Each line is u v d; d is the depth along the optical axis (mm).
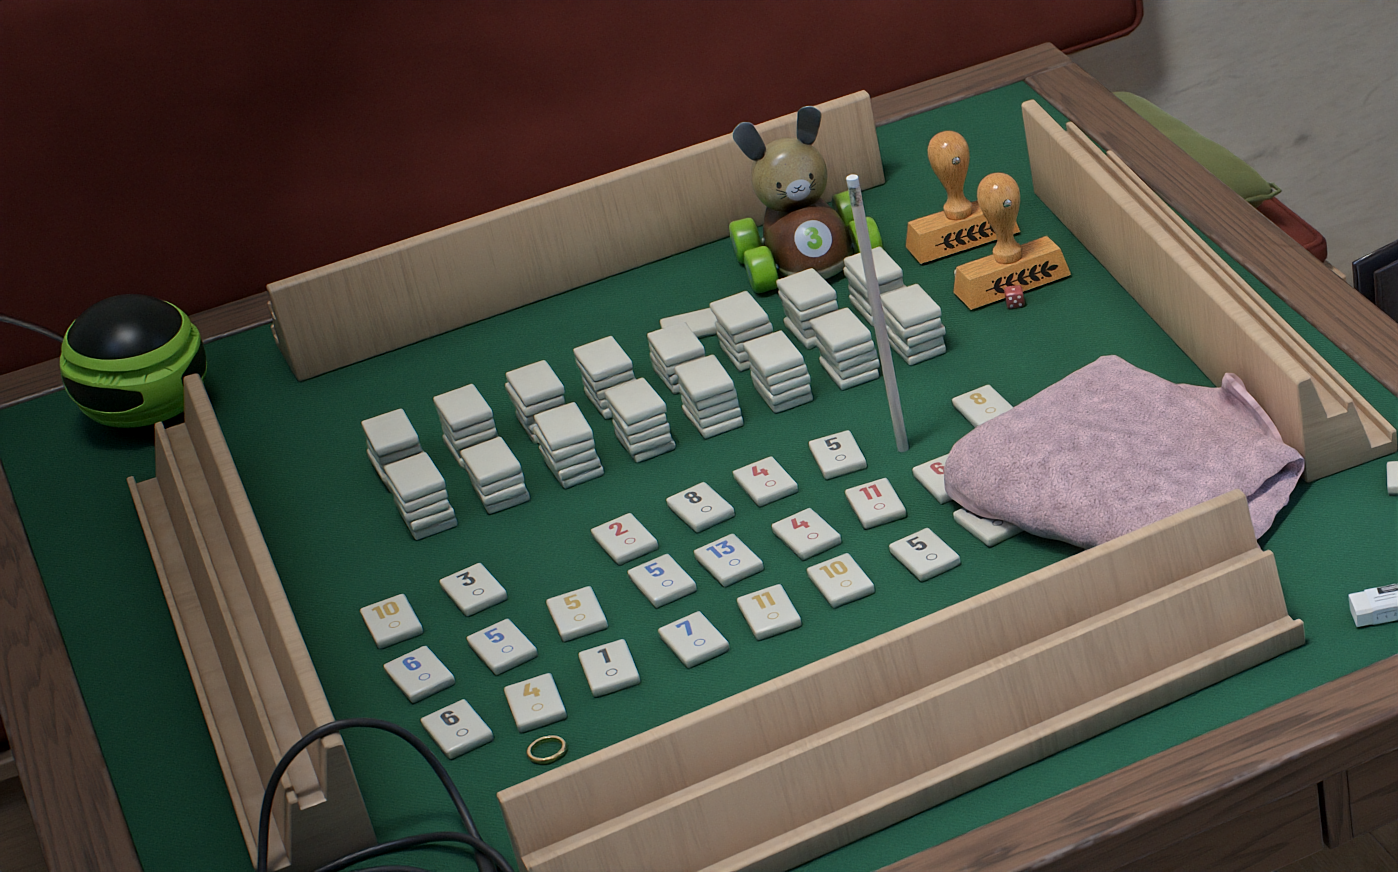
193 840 1562
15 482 1881
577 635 1677
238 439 1897
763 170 1971
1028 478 1695
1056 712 1560
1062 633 1568
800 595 1692
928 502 1758
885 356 1767
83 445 1911
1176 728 1557
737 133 1955
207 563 1695
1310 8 2942
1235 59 2928
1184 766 1526
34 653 1715
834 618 1670
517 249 1982
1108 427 1721
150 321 1875
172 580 1751
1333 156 3043
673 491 1796
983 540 1714
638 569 1718
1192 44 2895
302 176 2463
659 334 1899
